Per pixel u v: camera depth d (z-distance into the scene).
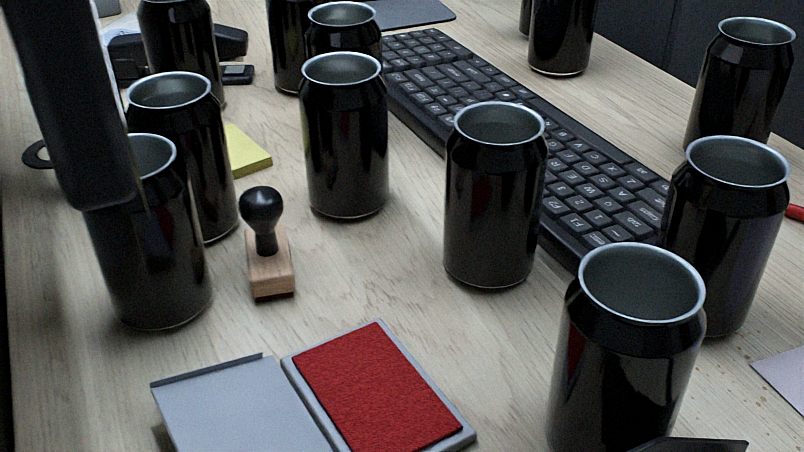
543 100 0.704
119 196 0.253
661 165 0.646
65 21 0.216
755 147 0.445
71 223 0.586
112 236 0.433
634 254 0.370
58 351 0.474
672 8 1.499
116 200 0.254
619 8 1.642
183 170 0.450
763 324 0.488
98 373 0.459
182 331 0.488
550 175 0.591
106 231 0.432
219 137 0.523
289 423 0.409
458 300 0.509
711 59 0.592
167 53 0.670
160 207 0.431
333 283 0.525
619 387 0.343
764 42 0.616
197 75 0.528
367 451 0.397
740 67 0.573
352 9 0.647
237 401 0.417
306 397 0.432
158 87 0.537
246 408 0.413
